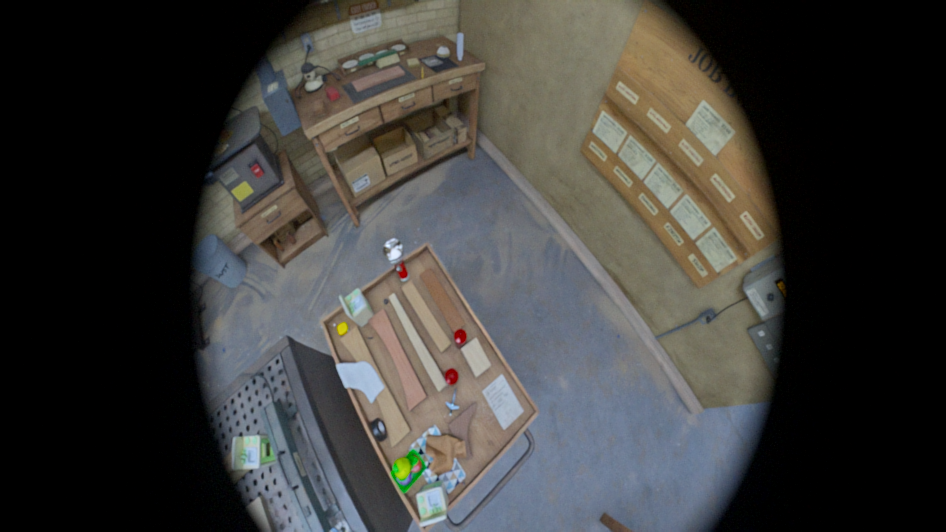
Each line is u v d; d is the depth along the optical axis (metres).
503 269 1.900
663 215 1.194
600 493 1.356
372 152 1.651
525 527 1.243
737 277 0.980
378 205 1.983
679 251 1.201
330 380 0.867
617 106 1.109
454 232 1.973
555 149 1.697
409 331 0.822
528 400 0.793
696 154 0.891
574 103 1.362
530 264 1.953
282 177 1.292
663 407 1.628
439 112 2.093
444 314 0.877
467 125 2.442
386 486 0.801
